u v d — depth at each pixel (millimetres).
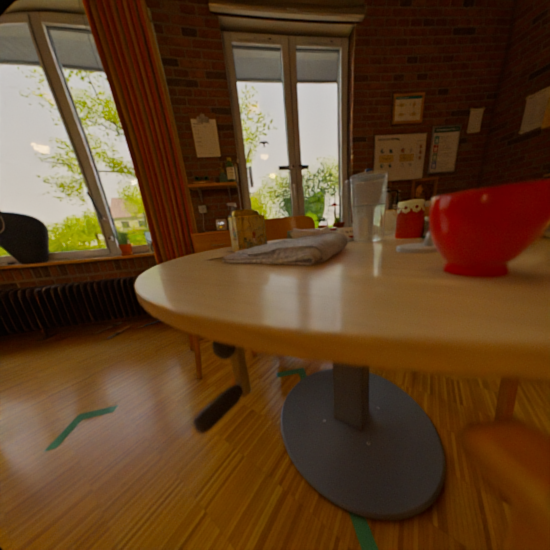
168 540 591
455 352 128
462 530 567
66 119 1807
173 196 1786
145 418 959
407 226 669
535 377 124
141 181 1740
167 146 1685
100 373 1318
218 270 423
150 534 606
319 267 367
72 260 1932
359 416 782
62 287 1788
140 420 952
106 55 1502
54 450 875
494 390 959
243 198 2182
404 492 625
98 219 1989
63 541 619
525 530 110
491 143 2367
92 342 1733
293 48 1947
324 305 198
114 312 1912
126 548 589
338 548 547
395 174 2287
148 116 1619
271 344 166
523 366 123
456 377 1039
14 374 1421
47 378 1335
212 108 1862
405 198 2390
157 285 340
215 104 1861
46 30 1687
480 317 152
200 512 633
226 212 2086
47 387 1252
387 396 940
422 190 2279
